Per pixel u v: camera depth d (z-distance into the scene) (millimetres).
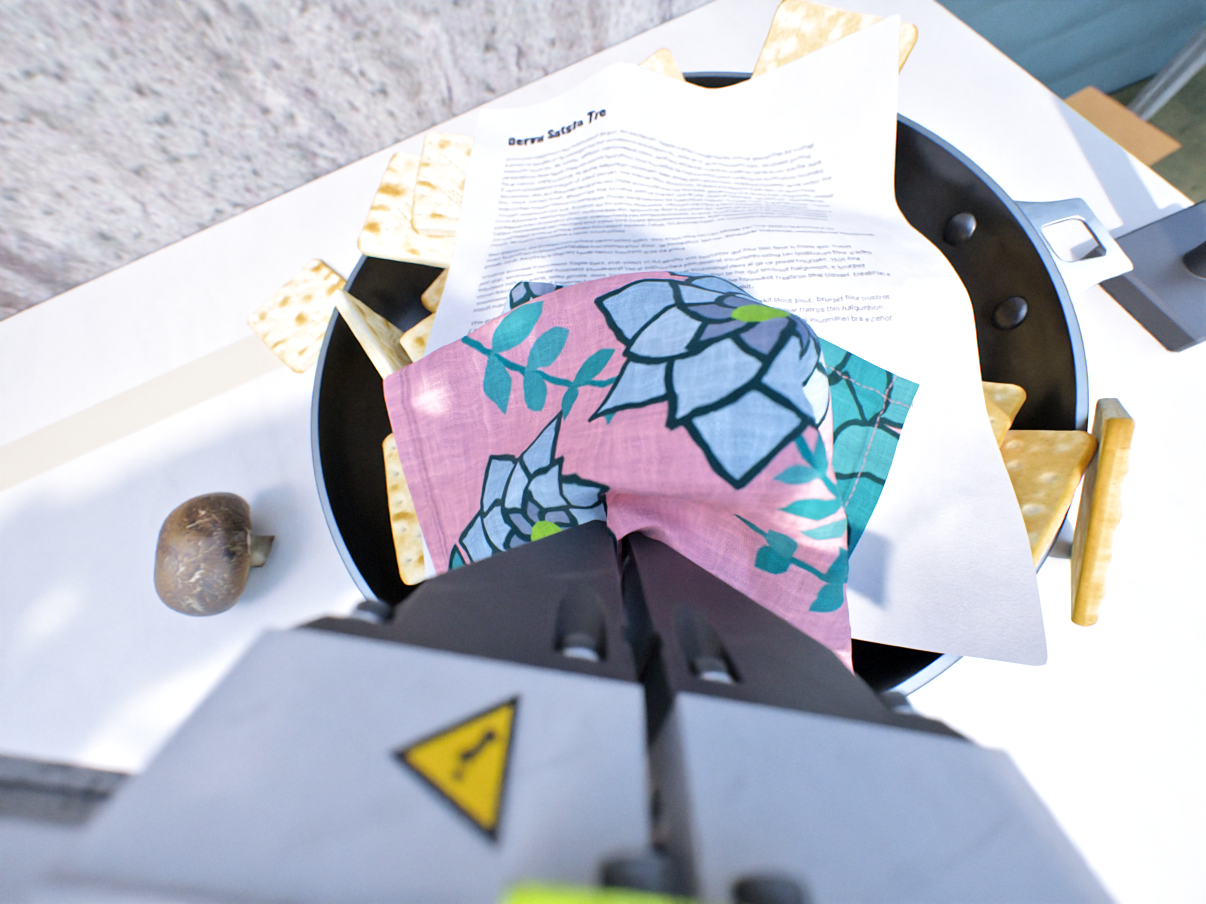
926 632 133
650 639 66
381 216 213
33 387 302
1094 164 229
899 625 140
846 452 154
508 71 312
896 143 203
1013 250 176
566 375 128
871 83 191
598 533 103
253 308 293
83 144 264
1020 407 169
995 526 132
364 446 214
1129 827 148
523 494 119
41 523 263
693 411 88
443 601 60
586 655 54
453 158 221
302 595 222
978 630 124
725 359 90
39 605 244
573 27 304
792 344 86
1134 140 823
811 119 208
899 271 166
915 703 168
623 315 119
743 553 112
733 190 213
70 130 257
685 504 109
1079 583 131
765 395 83
